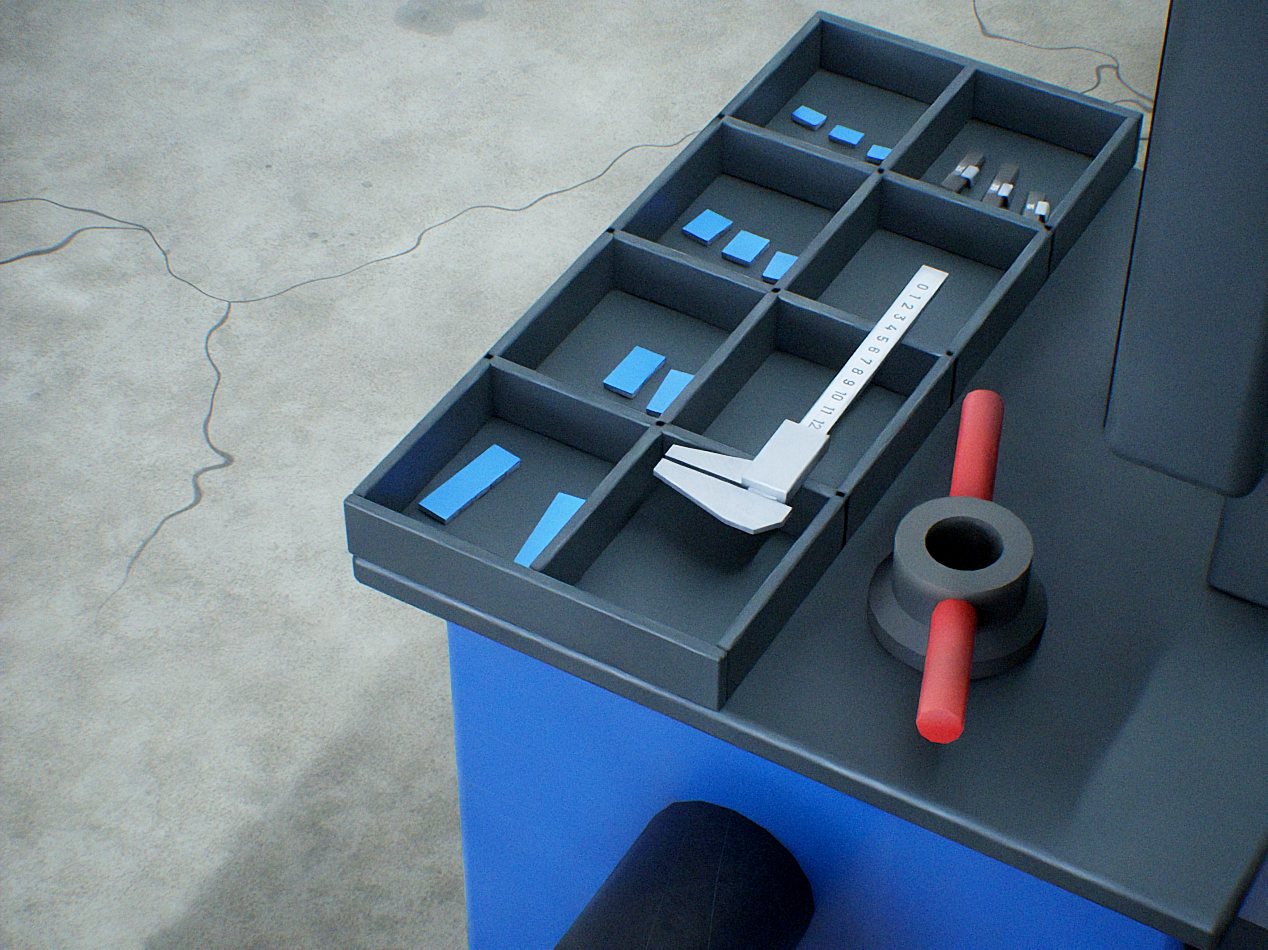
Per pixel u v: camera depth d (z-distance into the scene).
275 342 2.865
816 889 1.404
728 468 1.391
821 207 1.620
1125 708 1.327
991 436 1.401
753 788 1.380
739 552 1.406
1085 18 3.313
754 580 1.392
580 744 1.436
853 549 1.408
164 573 2.613
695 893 1.362
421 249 2.980
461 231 3.004
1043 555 1.405
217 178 3.074
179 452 2.739
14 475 2.714
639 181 3.071
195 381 2.819
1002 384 1.503
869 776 1.297
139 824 2.386
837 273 1.569
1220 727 1.318
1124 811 1.280
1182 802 1.284
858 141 1.662
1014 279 1.511
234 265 2.959
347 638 2.551
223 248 2.981
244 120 3.156
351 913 2.315
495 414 1.481
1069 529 1.419
